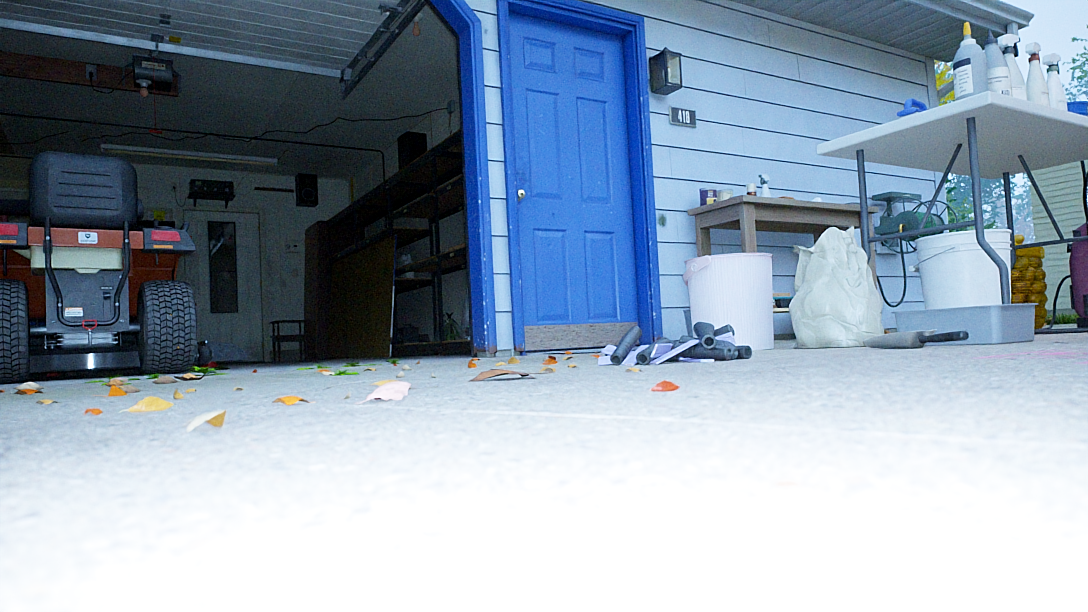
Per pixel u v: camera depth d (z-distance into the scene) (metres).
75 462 0.463
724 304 2.458
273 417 0.729
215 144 8.358
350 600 0.178
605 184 4.363
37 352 3.765
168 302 3.647
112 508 0.308
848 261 2.215
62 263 3.358
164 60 5.595
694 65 4.675
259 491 0.330
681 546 0.209
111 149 7.778
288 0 4.560
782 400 0.632
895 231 5.372
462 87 3.905
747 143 4.882
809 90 5.268
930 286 2.493
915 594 0.163
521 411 0.655
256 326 9.595
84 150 8.328
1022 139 2.532
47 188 3.373
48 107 6.898
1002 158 2.815
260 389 1.387
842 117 5.467
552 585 0.181
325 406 0.845
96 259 3.438
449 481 0.330
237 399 1.086
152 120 7.420
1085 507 0.229
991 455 0.325
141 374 4.147
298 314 9.889
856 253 2.234
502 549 0.216
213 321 9.328
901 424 0.441
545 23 4.209
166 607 0.180
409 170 6.762
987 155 2.750
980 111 2.166
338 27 4.984
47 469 0.437
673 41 4.588
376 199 8.208
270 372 2.883
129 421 0.773
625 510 0.257
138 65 5.499
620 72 4.480
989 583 0.167
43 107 6.891
